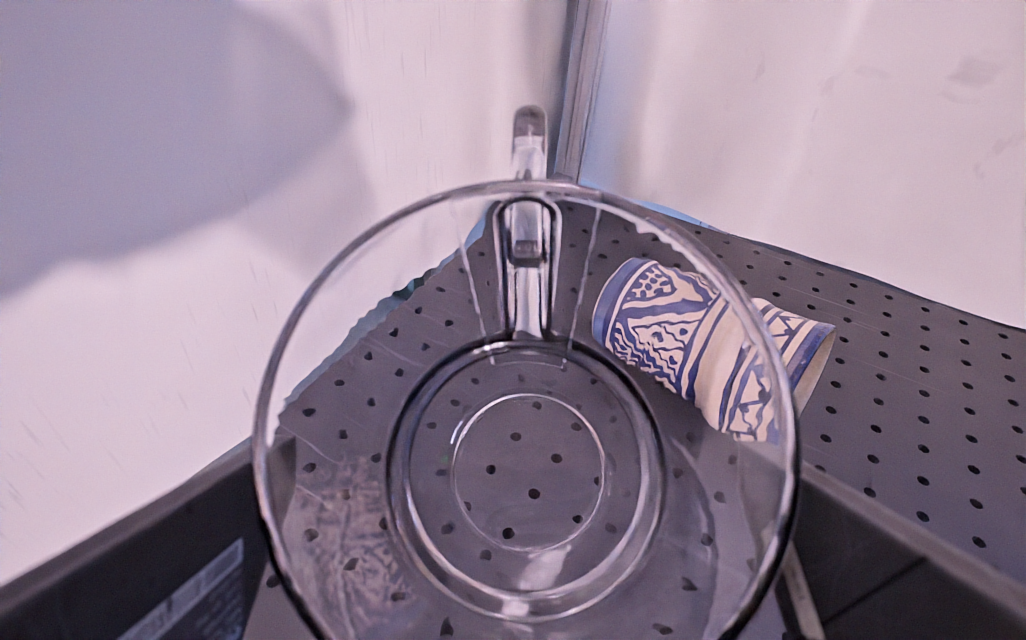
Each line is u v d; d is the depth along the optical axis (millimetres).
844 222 433
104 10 165
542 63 411
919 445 322
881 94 377
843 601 69
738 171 450
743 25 398
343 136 280
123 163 187
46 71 160
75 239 186
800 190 437
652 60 438
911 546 57
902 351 380
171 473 264
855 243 438
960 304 419
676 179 490
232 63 207
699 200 486
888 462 310
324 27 244
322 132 264
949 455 316
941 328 402
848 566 68
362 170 303
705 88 436
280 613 232
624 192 515
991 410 344
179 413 253
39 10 153
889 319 406
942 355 380
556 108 479
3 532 205
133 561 60
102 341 209
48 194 174
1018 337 400
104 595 55
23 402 193
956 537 278
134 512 65
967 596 50
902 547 59
